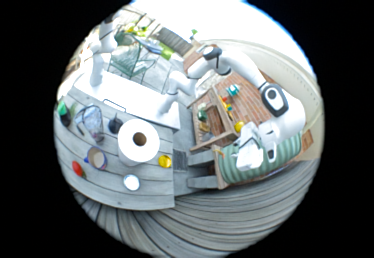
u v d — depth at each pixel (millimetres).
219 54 307
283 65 410
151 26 2069
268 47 471
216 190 1033
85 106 197
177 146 1306
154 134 248
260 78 245
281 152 404
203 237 96
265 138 173
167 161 471
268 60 699
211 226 172
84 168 109
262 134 183
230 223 155
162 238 79
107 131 285
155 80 1690
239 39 1013
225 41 1603
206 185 842
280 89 121
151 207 249
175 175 1016
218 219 227
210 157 978
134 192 247
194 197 809
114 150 281
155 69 1918
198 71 488
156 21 1811
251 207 219
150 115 673
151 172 369
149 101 730
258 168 554
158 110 761
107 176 194
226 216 236
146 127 237
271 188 299
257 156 185
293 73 289
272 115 159
